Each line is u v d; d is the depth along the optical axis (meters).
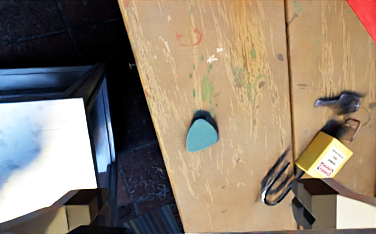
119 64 1.022
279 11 0.215
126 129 1.119
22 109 0.359
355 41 0.247
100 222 0.094
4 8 0.860
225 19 0.204
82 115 0.385
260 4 0.208
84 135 0.395
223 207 0.269
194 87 0.216
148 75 0.202
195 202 0.256
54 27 0.919
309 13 0.224
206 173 0.248
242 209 0.277
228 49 0.213
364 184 0.322
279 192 0.285
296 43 0.230
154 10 0.187
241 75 0.225
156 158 1.207
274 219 0.297
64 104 0.372
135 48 0.193
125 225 1.277
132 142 1.147
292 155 0.272
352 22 0.239
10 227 0.069
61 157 0.396
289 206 0.297
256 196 0.277
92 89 0.492
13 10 0.869
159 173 1.238
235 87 0.227
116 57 1.011
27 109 0.361
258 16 0.211
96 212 0.089
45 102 0.364
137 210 1.274
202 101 0.222
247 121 0.242
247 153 0.254
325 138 0.260
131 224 1.284
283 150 0.266
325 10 0.227
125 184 1.208
